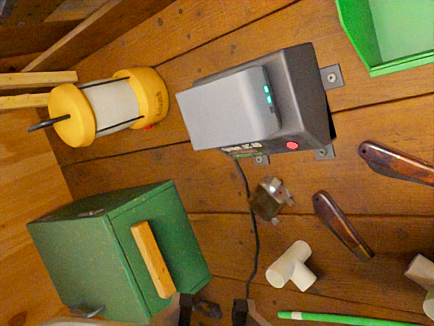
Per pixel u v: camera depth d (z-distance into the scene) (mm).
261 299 662
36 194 1102
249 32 485
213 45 532
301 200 526
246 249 641
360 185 459
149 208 661
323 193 486
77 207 822
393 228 450
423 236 429
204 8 519
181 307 246
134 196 672
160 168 723
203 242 716
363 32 359
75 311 741
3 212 1035
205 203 670
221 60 532
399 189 429
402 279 466
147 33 613
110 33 631
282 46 461
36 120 1123
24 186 1081
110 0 490
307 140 419
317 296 572
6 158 1054
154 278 632
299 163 507
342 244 507
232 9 490
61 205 1151
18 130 1084
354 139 443
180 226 702
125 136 764
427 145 392
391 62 350
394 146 415
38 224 813
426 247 432
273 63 395
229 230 652
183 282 686
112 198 754
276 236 583
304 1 424
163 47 600
